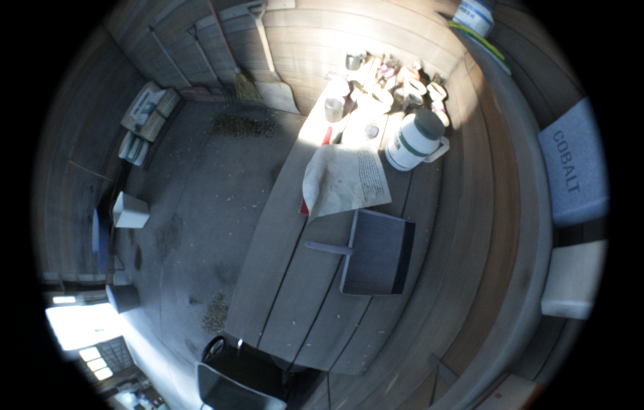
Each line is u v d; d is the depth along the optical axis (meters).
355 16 0.417
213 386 0.680
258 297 0.465
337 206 0.511
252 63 0.932
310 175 0.463
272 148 1.471
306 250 0.491
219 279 1.276
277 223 0.504
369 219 0.502
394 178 0.527
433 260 0.440
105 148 0.745
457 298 0.268
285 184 0.523
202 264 1.295
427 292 0.397
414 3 0.193
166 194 1.408
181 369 0.974
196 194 1.404
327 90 0.590
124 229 1.327
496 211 0.236
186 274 1.272
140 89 0.948
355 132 0.554
